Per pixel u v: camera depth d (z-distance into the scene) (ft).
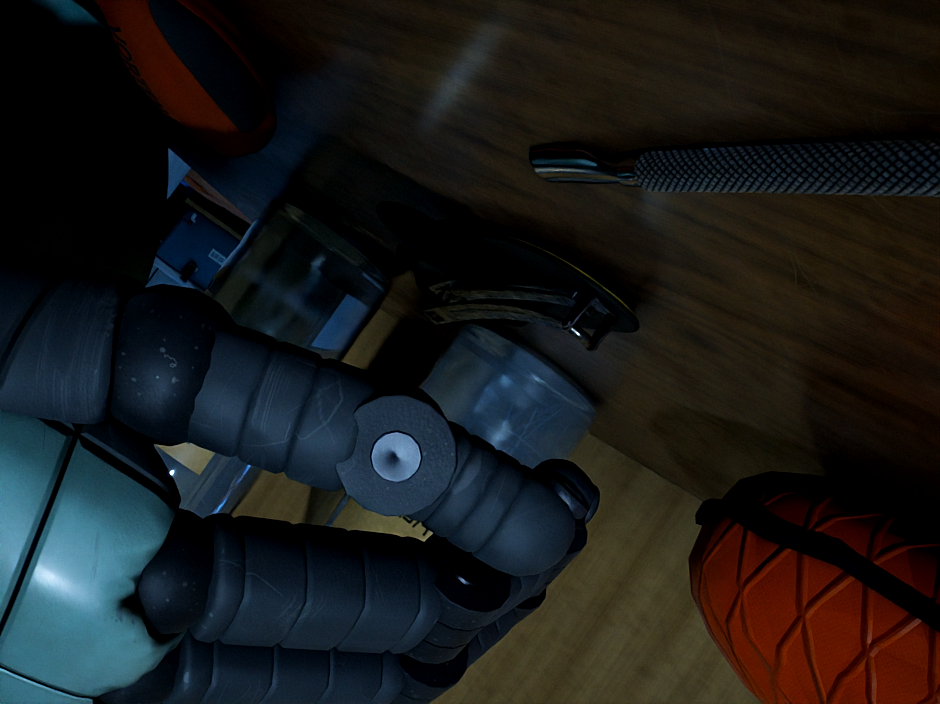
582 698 1.295
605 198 0.523
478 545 0.421
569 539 0.431
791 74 0.306
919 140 0.284
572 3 0.356
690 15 0.313
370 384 0.410
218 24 0.616
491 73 0.466
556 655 1.339
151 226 1.040
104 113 0.934
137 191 0.989
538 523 0.418
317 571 0.409
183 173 3.562
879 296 0.409
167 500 0.383
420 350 1.686
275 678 0.446
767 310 0.515
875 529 0.604
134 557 0.364
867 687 0.565
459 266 0.791
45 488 0.353
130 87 0.972
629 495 1.396
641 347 0.770
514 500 0.418
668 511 1.359
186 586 0.376
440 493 0.408
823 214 0.377
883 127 0.297
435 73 0.514
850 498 0.637
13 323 0.362
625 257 0.593
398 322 1.736
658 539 1.347
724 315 0.569
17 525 0.349
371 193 0.897
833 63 0.285
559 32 0.384
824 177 0.317
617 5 0.337
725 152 0.369
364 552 0.431
